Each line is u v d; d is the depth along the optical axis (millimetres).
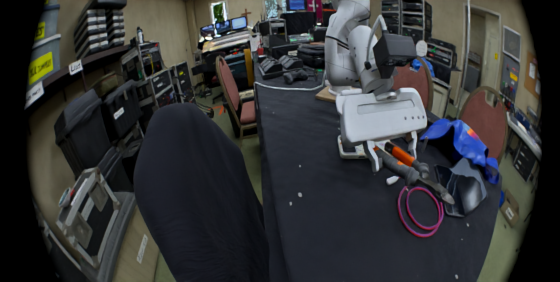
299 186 317
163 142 177
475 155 146
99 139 576
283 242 223
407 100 236
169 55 2882
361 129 232
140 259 477
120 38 933
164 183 148
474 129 362
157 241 117
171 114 214
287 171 355
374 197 261
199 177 236
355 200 267
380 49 192
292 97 728
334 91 668
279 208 277
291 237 226
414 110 225
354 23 507
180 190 166
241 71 1687
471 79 2282
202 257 142
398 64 198
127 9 1201
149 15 1887
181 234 136
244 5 4439
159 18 2284
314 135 464
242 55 1653
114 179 690
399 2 1836
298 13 3741
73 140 275
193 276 124
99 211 296
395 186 266
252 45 3234
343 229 225
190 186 192
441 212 171
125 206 517
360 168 332
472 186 133
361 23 493
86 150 412
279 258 372
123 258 339
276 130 504
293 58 1189
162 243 117
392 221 208
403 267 136
